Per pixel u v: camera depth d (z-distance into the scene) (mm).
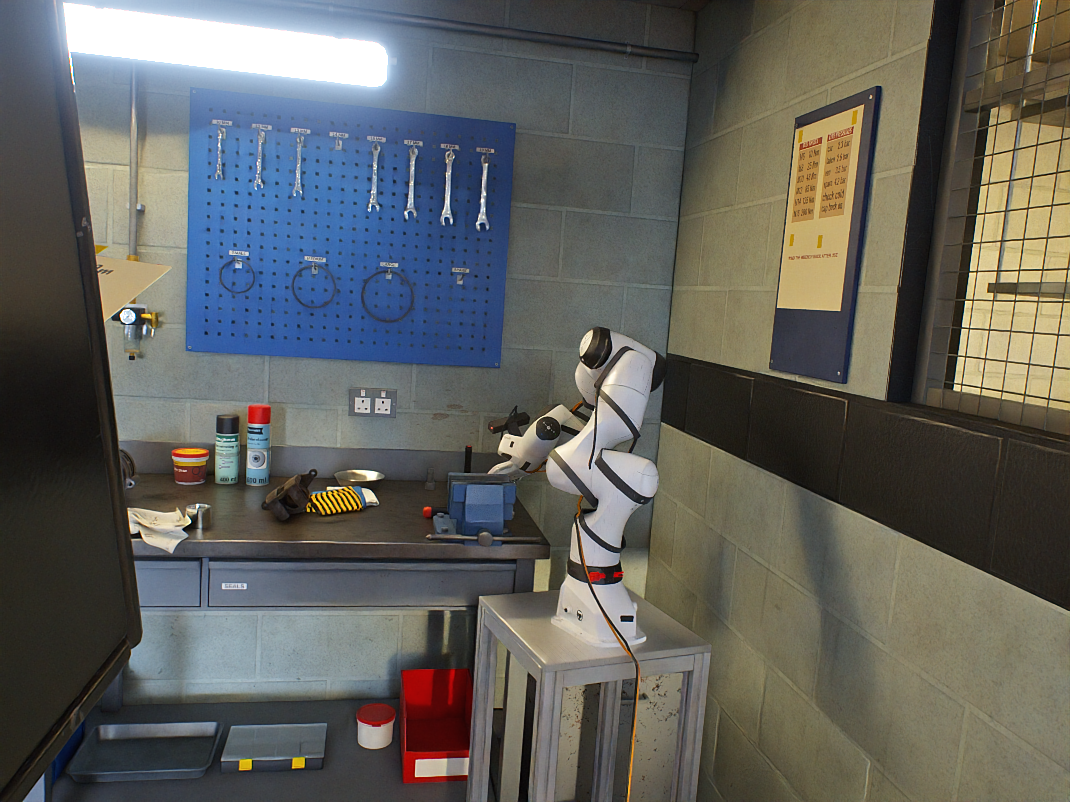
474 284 2678
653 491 1810
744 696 2181
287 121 2507
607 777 2199
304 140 2524
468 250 2660
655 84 2731
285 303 2578
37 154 133
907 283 1622
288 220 2546
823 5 1943
